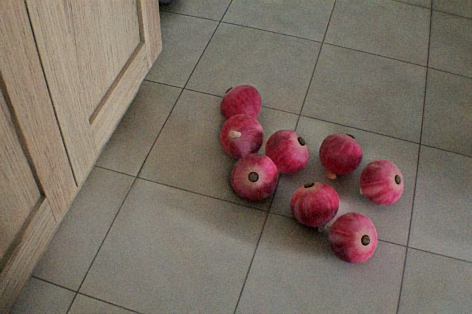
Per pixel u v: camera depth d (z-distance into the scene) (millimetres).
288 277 734
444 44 1060
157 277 731
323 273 738
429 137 899
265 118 918
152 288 720
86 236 768
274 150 807
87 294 711
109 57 709
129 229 778
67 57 587
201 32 1062
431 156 873
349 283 729
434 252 759
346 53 1031
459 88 979
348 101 948
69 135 637
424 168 857
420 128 912
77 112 643
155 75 981
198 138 888
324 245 766
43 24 523
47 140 589
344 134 821
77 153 669
